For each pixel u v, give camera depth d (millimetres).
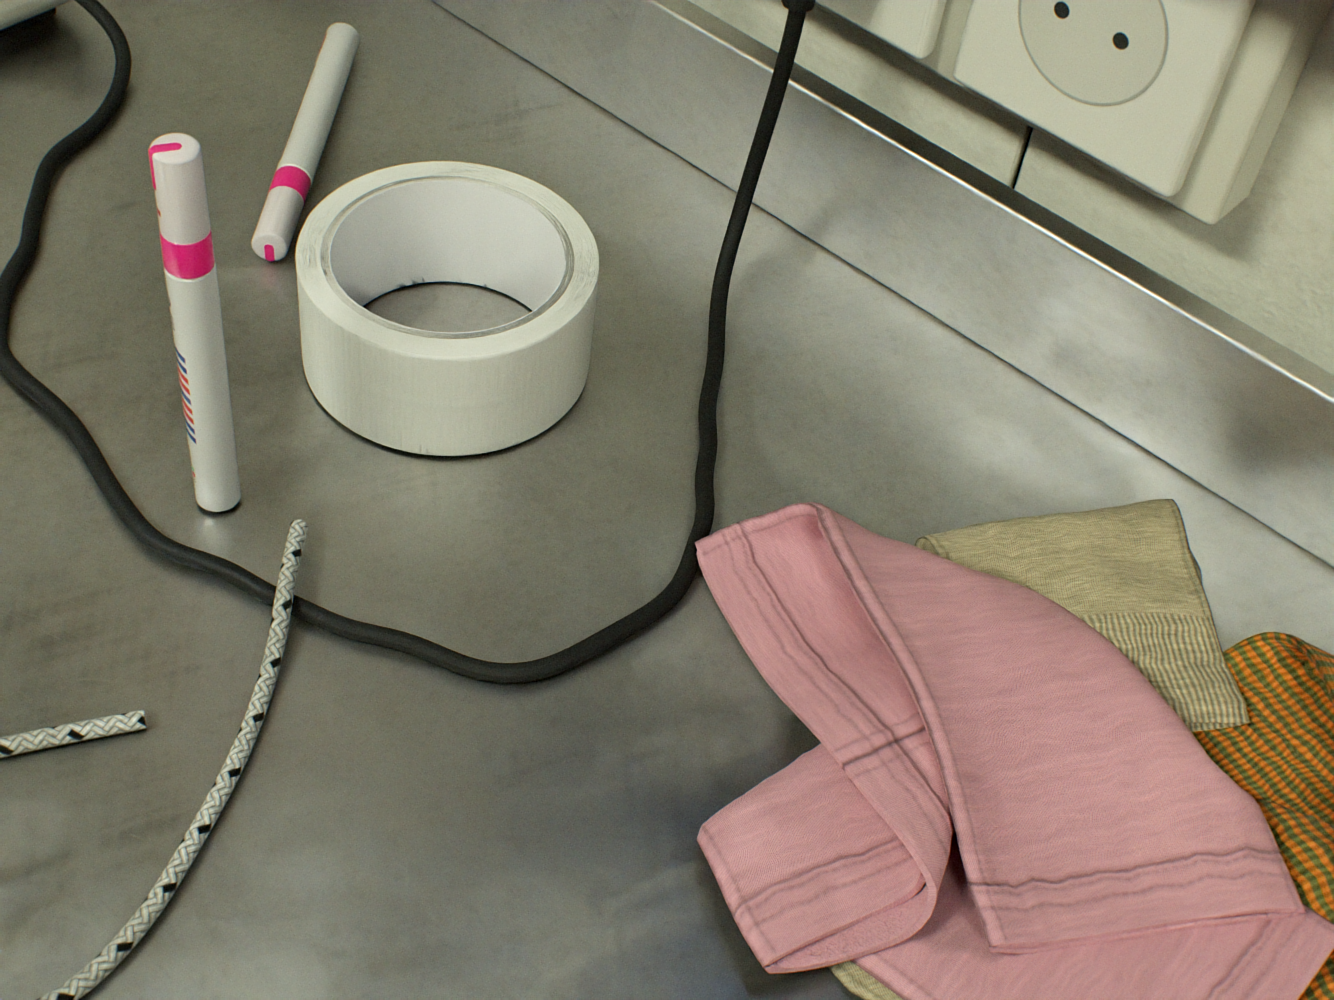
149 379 600
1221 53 516
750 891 476
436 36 753
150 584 541
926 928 479
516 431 589
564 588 556
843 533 540
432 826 494
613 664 538
